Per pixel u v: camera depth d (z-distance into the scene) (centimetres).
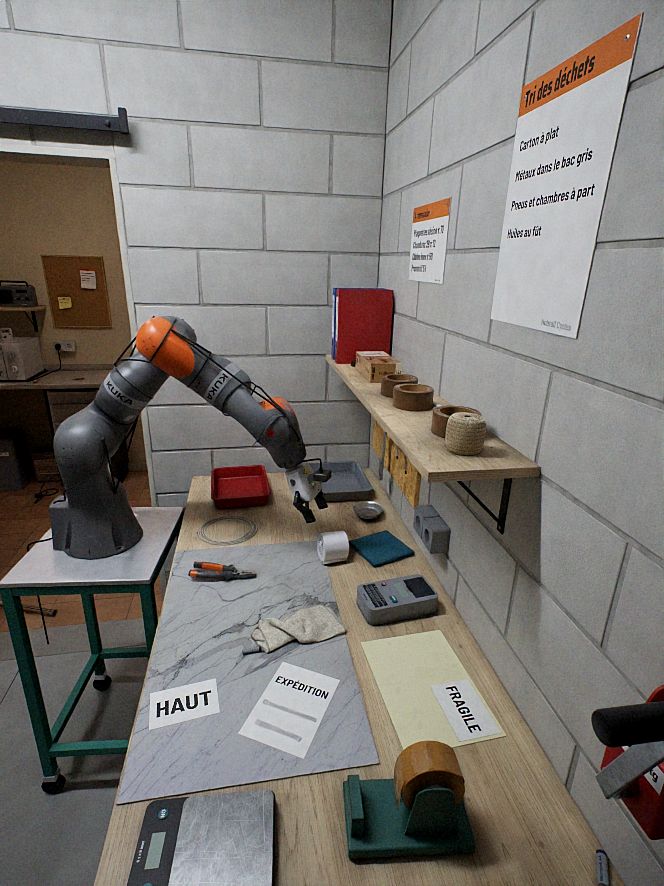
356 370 170.5
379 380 153.4
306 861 77.1
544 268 88.6
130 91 165.4
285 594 136.6
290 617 126.7
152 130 170.0
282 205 184.4
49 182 353.8
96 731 197.3
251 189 180.9
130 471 434.2
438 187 135.4
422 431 109.9
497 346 106.7
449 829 78.8
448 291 131.0
